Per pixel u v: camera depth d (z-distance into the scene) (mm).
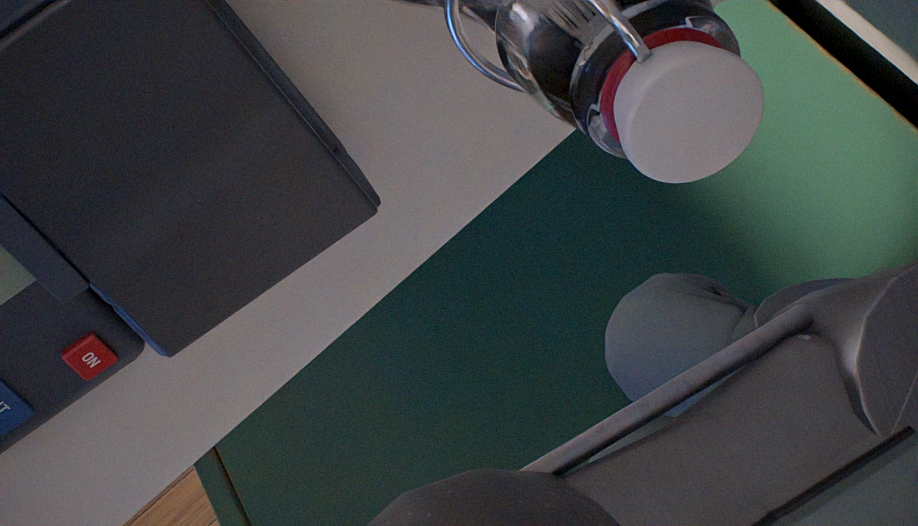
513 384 1136
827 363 161
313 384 1239
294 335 667
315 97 620
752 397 160
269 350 667
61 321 589
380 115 632
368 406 1198
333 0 604
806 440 158
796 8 1324
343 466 1182
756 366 165
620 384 229
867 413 158
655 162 342
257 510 1205
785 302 219
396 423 1175
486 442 1123
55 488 667
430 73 630
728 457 157
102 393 653
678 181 346
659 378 224
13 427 600
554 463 159
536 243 1190
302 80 615
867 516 156
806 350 163
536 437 1103
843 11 1123
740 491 156
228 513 1224
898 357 159
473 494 151
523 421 1115
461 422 1144
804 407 159
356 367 1224
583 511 151
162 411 665
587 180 1195
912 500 158
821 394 159
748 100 341
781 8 1395
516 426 1116
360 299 669
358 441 1186
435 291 1220
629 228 1151
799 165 1100
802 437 158
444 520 149
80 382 603
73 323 591
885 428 158
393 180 647
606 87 343
